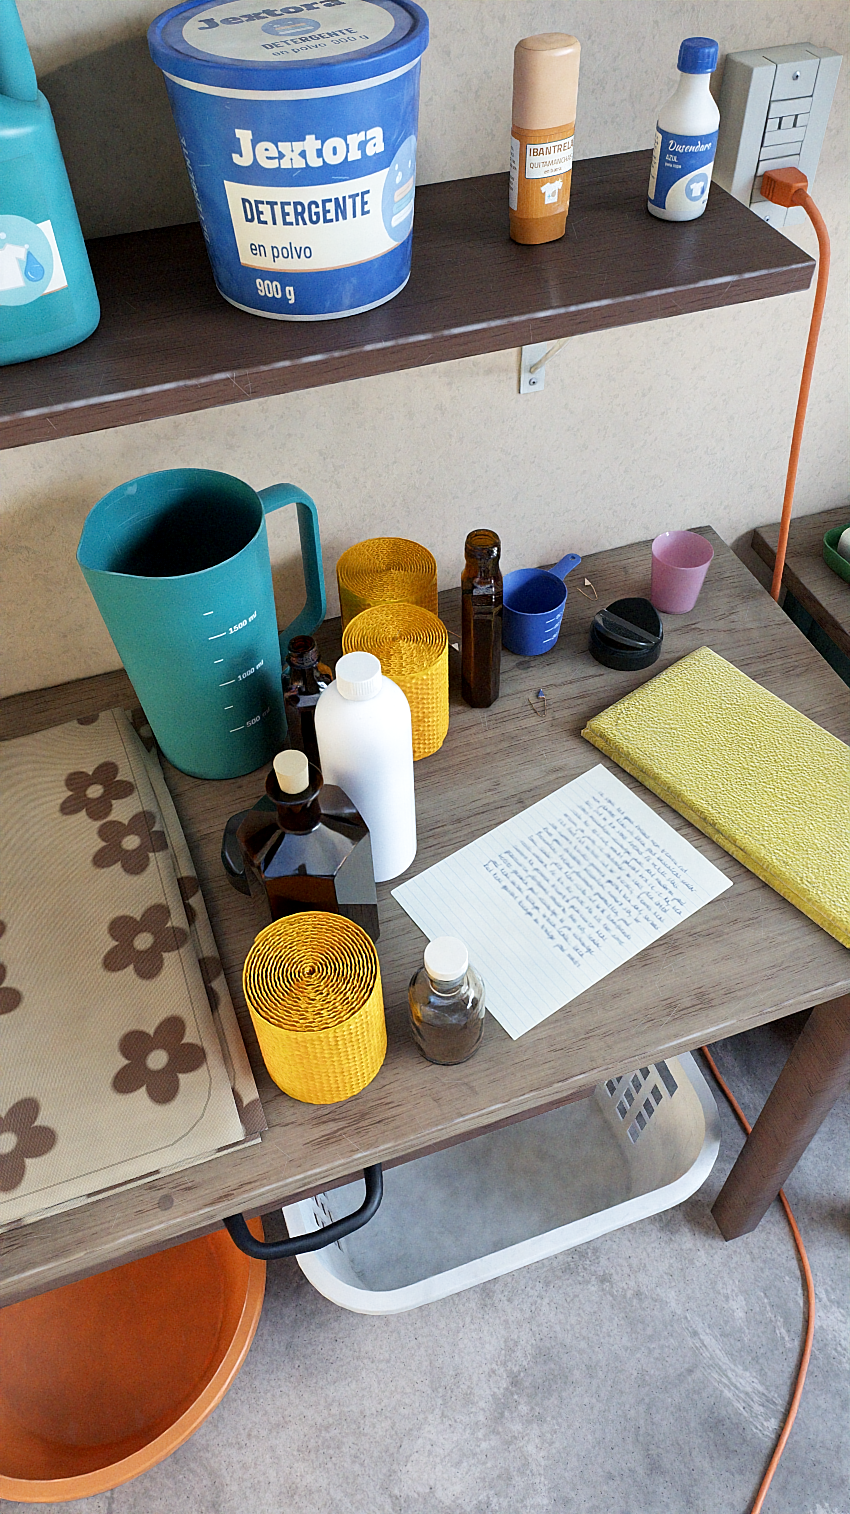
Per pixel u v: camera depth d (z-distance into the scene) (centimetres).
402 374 86.7
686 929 79.3
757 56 76.4
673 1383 128.8
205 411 83.1
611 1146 147.0
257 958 67.0
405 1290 112.7
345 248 60.6
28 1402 127.9
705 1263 137.5
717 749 89.3
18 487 82.3
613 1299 134.9
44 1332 132.8
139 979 75.5
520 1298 135.1
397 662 83.7
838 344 99.8
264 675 83.2
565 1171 144.9
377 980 65.8
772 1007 75.2
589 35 73.1
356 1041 66.6
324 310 63.1
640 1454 124.1
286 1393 128.6
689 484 106.0
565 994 75.9
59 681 96.8
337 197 58.2
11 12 52.1
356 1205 142.4
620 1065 72.9
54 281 58.6
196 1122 68.8
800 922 79.5
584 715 93.3
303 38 56.0
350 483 92.4
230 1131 68.4
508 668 97.1
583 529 105.4
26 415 57.9
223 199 59.0
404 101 57.3
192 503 82.0
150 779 87.8
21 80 53.9
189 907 79.7
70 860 82.5
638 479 103.3
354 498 93.6
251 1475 123.3
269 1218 141.8
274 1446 125.1
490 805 87.0
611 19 72.9
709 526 110.1
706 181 70.2
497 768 89.5
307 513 82.8
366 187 58.6
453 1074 72.2
